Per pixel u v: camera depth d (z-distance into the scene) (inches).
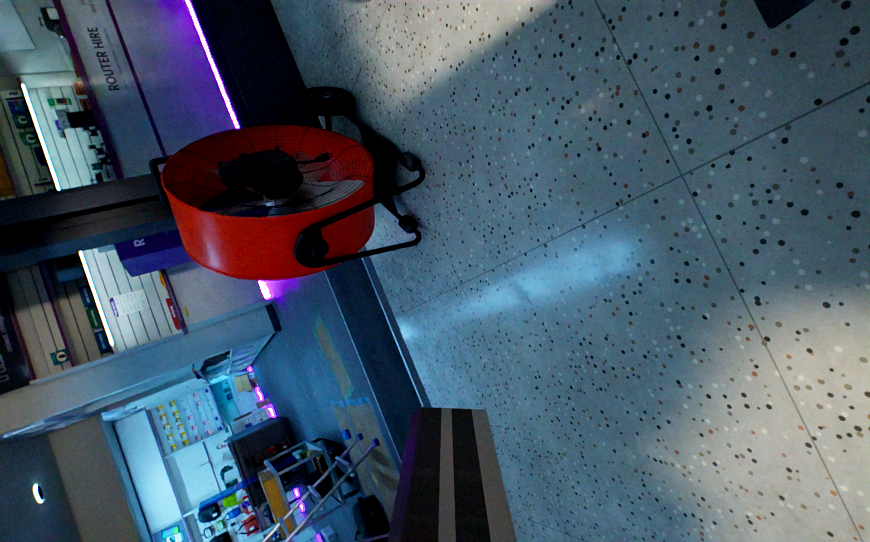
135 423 370.08
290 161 59.10
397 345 90.95
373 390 114.61
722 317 33.73
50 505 204.86
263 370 333.86
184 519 366.22
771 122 27.52
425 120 58.47
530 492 64.96
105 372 175.46
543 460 59.63
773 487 34.44
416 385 89.16
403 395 97.12
